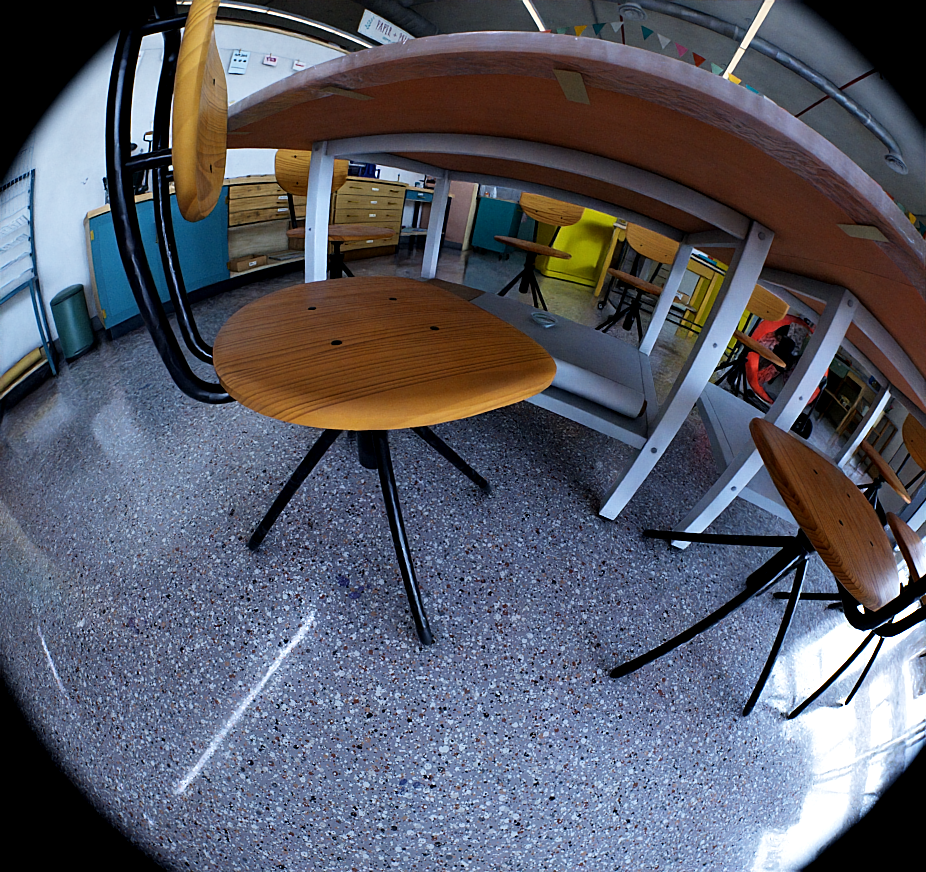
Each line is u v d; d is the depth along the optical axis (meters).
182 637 0.325
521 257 4.572
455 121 0.350
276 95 0.189
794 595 0.337
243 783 0.182
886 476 0.556
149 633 0.293
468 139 0.425
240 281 1.655
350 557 0.561
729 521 0.837
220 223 1.242
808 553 0.324
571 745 0.349
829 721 0.243
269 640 0.393
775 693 0.377
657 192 0.369
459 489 0.757
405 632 0.475
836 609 0.550
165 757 0.140
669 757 0.313
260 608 0.430
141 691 0.205
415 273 2.376
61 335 0.606
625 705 0.408
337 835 0.168
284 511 0.597
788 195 0.167
